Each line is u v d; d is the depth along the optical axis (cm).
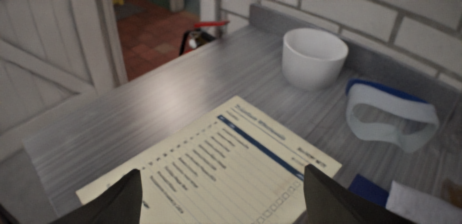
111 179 33.7
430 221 27.8
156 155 37.2
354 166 36.0
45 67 136.4
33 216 112.5
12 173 130.7
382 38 49.6
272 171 35.5
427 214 28.6
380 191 32.4
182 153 37.7
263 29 68.2
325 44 54.2
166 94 47.9
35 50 129.6
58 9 129.7
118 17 294.6
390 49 49.6
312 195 9.4
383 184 33.3
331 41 52.9
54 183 32.6
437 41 41.8
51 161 35.4
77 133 39.9
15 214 111.7
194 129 41.3
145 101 46.3
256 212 30.8
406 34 45.8
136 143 39.0
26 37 122.7
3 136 131.0
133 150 37.9
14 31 116.4
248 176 34.9
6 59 118.8
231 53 59.1
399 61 47.6
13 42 118.3
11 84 126.2
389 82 50.3
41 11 123.0
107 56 170.9
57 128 40.5
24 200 118.7
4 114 129.0
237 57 57.9
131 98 46.9
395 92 47.4
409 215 28.8
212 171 35.4
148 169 35.3
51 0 124.5
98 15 152.8
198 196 32.4
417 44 45.0
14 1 109.9
